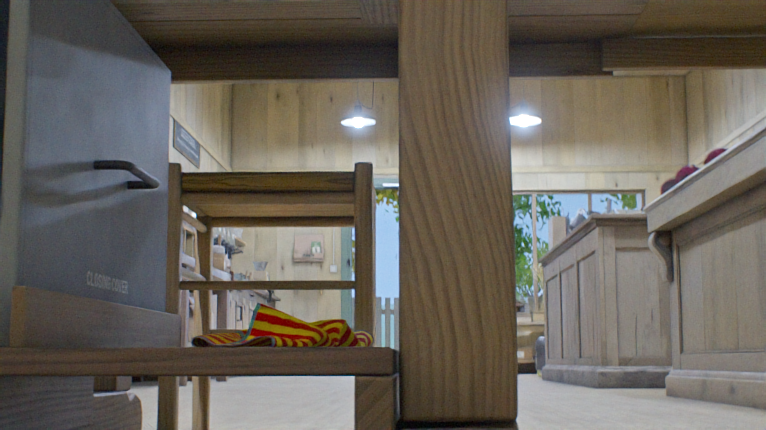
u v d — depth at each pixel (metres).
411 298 0.808
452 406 0.798
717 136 10.339
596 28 1.676
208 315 1.952
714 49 1.715
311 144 11.631
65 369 0.771
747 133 9.395
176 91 9.040
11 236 0.846
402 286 0.811
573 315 6.400
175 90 9.003
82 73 1.008
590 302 5.762
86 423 1.363
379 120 11.637
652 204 4.189
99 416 1.507
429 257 0.815
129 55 1.172
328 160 11.600
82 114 1.007
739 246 3.377
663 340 5.356
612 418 2.591
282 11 1.591
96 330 0.996
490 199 0.828
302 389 5.294
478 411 0.797
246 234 11.527
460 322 0.803
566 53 1.746
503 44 0.863
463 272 0.811
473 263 0.812
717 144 10.277
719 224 3.576
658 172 11.448
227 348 0.769
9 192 0.851
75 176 0.985
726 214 3.482
